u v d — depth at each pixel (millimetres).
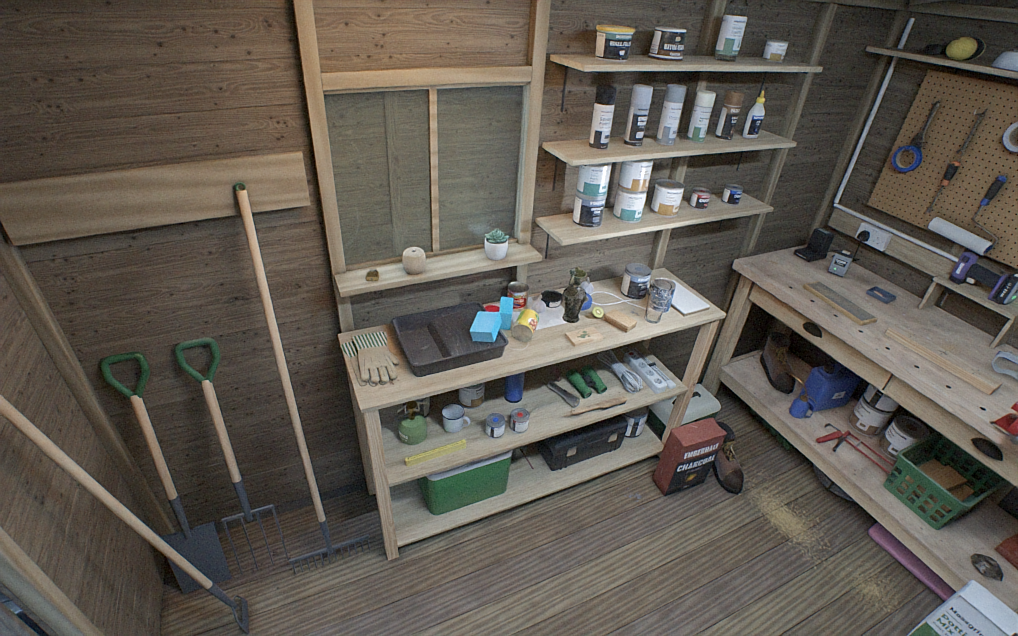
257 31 1252
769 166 2288
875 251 2441
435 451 1849
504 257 1813
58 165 1227
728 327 2649
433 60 1468
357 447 2215
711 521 2242
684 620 1879
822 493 2383
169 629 1758
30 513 1169
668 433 2435
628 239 2190
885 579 2027
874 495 2090
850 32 2054
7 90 1106
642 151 1690
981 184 1933
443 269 1731
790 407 2485
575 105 1736
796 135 2263
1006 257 1904
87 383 1539
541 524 2206
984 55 1883
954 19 1944
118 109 1218
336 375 1955
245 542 2059
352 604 1880
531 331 1775
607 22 1615
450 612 1876
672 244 2321
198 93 1273
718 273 2583
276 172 1404
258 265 1462
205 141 1340
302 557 1951
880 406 2276
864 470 2201
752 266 2414
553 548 2113
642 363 2310
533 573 2018
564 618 1875
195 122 1306
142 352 1585
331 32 1322
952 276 2032
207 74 1258
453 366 1663
